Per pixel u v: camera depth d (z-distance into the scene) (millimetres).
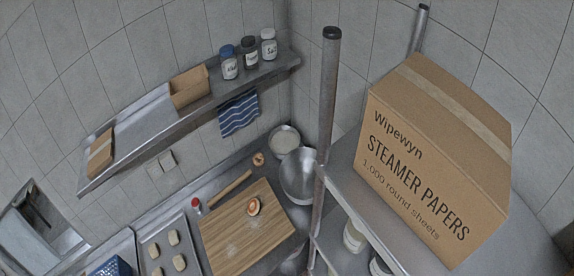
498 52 342
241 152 1409
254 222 1131
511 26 286
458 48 450
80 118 598
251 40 887
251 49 1094
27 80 320
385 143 349
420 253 325
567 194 197
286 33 1216
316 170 485
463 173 229
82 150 650
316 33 1001
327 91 352
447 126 284
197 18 839
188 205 1209
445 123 288
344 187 427
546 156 261
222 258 995
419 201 319
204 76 908
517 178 360
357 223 399
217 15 898
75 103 557
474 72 426
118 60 656
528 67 272
